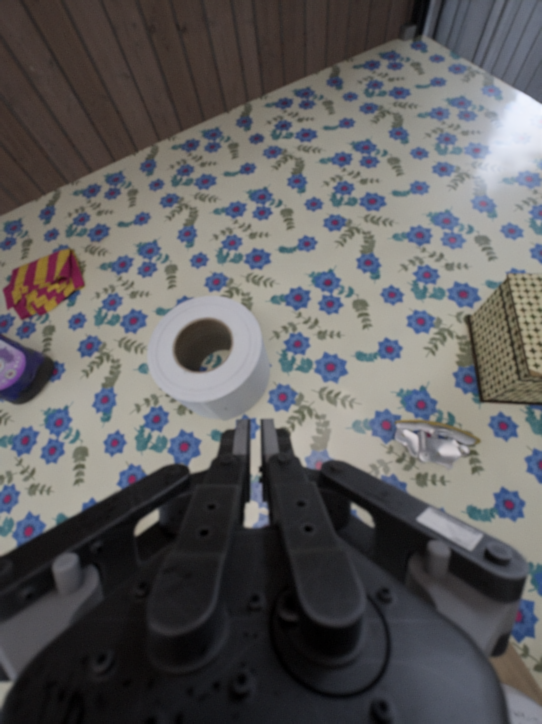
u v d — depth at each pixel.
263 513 0.423
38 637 0.061
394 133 0.672
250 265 0.581
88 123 0.658
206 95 0.719
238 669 0.051
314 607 0.053
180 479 0.101
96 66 0.592
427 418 0.445
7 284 0.635
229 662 0.052
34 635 0.061
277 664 0.051
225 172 0.684
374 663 0.052
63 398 0.522
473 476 0.410
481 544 0.075
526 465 0.408
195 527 0.074
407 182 0.614
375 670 0.051
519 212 0.558
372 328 0.506
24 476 0.479
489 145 0.628
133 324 0.562
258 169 0.676
